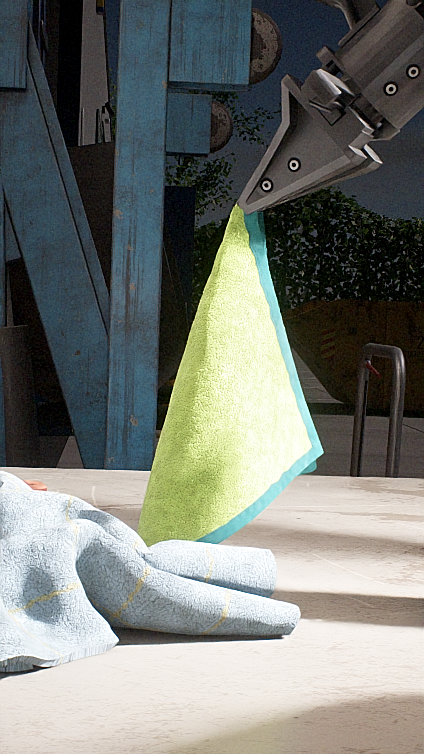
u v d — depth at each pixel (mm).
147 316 1535
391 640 648
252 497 761
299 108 749
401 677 582
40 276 1858
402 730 507
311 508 1082
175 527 742
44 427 10077
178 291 4878
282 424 789
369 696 551
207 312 767
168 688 551
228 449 756
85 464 1876
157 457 764
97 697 535
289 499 1130
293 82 722
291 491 1182
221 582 664
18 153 1847
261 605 634
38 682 553
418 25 707
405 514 1068
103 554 615
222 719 512
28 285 3253
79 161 3181
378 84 718
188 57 1527
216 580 662
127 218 1527
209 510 745
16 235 1853
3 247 1853
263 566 674
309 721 514
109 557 613
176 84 1573
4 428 1866
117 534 650
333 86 669
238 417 762
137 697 537
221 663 594
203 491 747
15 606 600
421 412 13776
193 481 748
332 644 636
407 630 670
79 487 1156
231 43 1529
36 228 1854
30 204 1852
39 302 1860
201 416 754
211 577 660
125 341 1535
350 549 898
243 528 968
